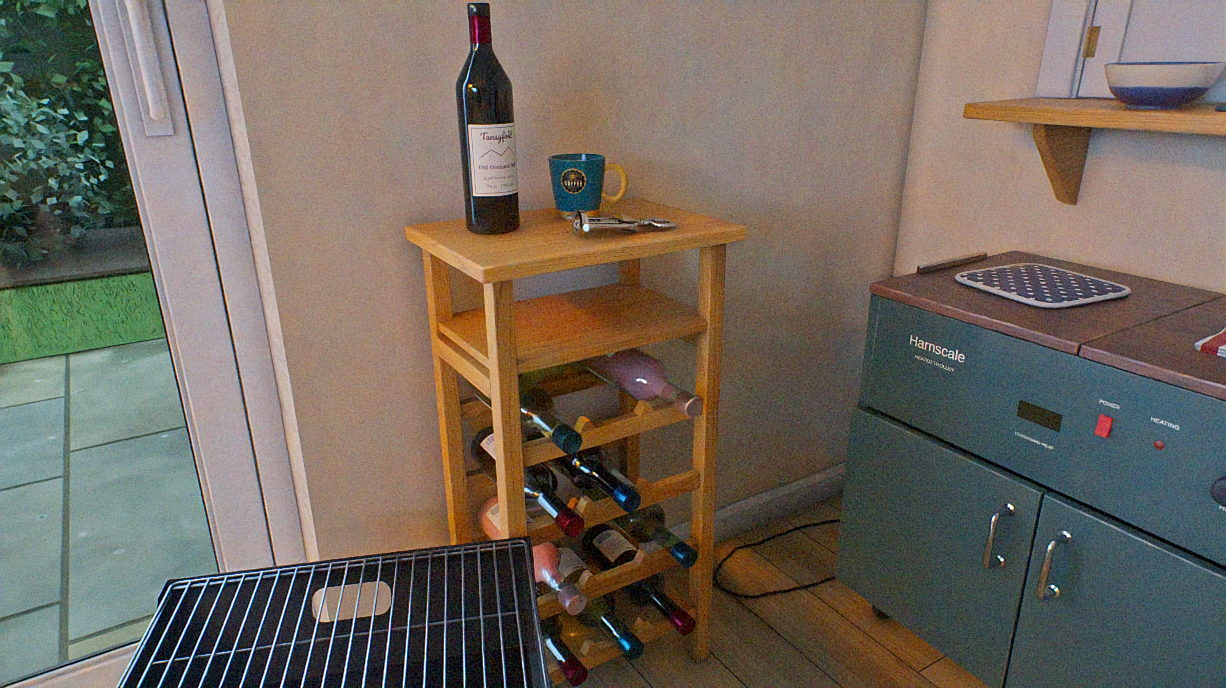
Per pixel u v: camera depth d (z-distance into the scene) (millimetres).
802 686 1406
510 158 1112
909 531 1360
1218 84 1277
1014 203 1588
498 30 1204
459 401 1295
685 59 1393
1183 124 1148
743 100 1487
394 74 1145
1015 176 1576
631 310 1275
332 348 1217
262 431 1340
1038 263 1440
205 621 1034
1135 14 1361
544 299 1334
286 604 988
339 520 1310
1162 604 1032
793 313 1732
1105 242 1460
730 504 1813
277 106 1078
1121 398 1039
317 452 1255
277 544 1415
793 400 1819
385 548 1372
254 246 1225
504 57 1222
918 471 1317
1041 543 1156
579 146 1335
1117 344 1060
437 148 1209
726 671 1440
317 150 1121
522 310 1280
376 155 1165
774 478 1868
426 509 1391
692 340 1279
